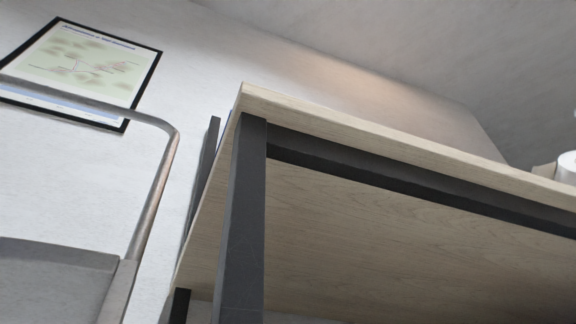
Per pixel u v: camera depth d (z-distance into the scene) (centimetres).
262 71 197.4
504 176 63.7
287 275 85.6
